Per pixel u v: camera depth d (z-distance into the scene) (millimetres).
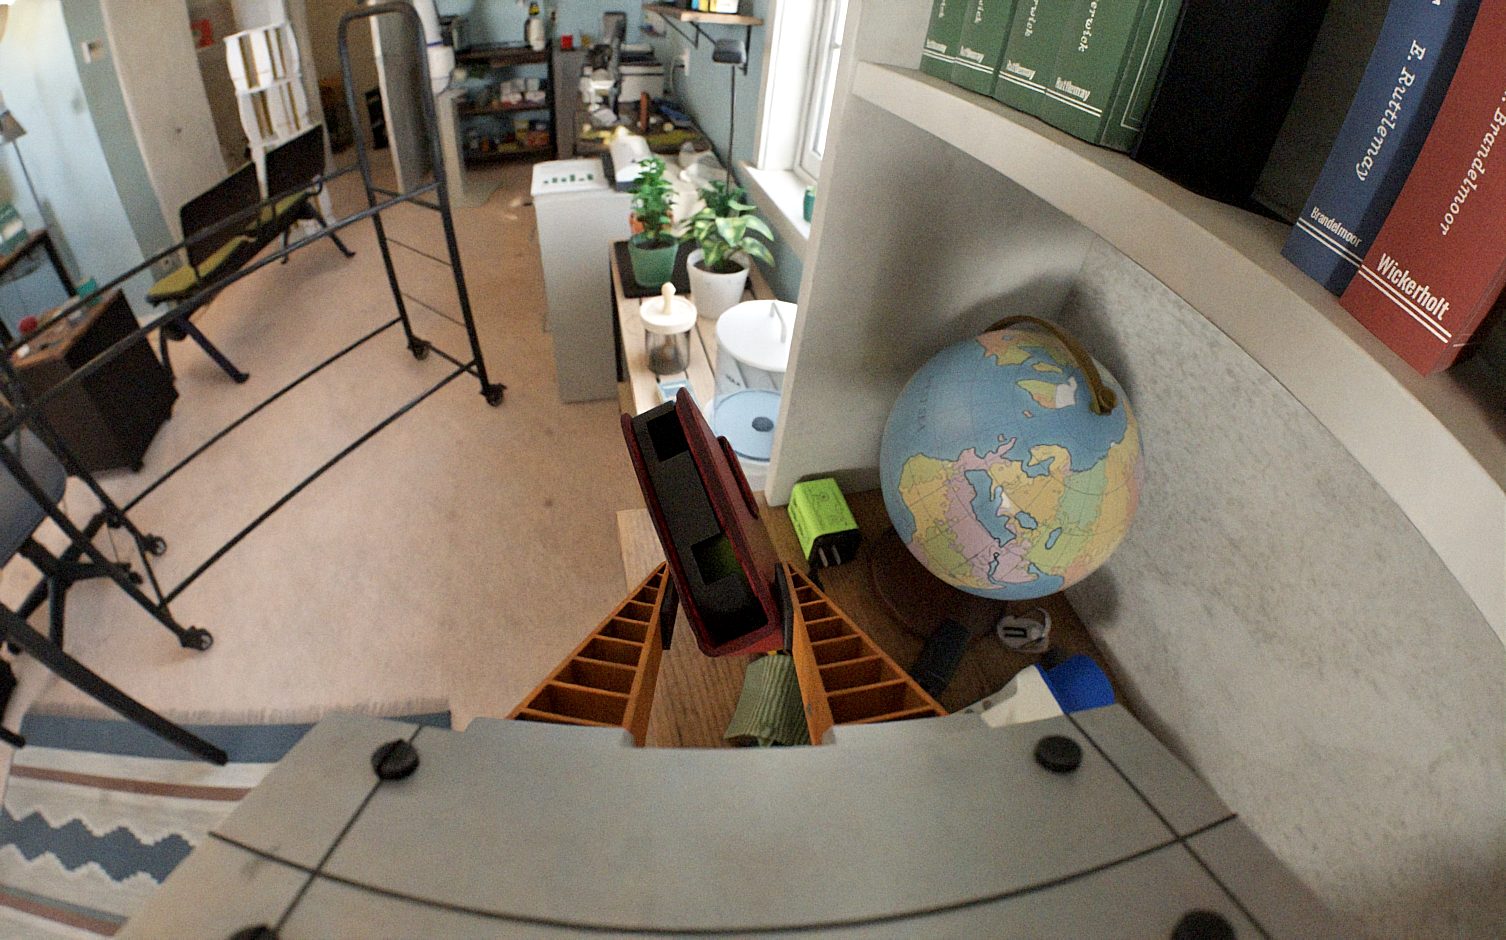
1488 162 54
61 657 450
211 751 770
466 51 3013
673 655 444
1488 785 119
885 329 446
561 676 98
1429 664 177
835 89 310
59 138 1113
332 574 1231
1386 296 90
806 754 61
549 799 51
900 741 63
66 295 1536
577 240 1439
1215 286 121
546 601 1294
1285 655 284
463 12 2985
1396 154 82
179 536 1186
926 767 57
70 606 902
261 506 1333
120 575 733
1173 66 157
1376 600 219
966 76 242
